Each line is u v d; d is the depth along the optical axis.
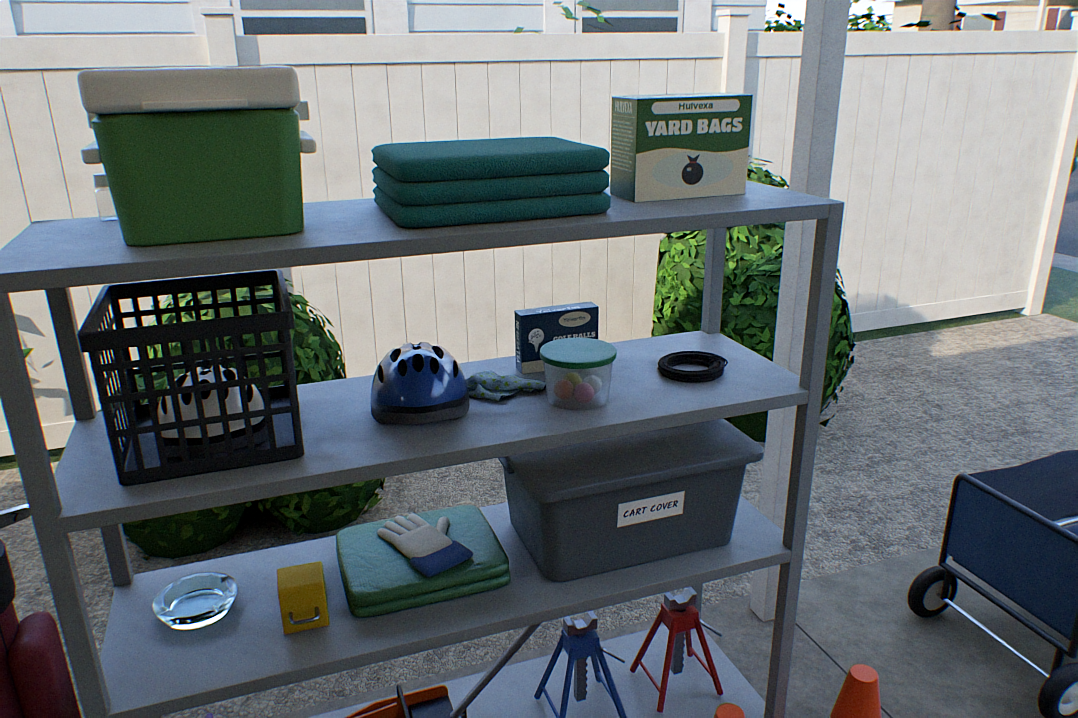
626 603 2.704
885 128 4.718
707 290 2.087
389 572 1.733
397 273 4.023
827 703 2.276
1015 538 2.268
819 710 2.252
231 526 2.981
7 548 3.064
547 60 3.933
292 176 1.358
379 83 3.708
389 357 1.630
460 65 3.803
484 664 2.442
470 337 4.265
